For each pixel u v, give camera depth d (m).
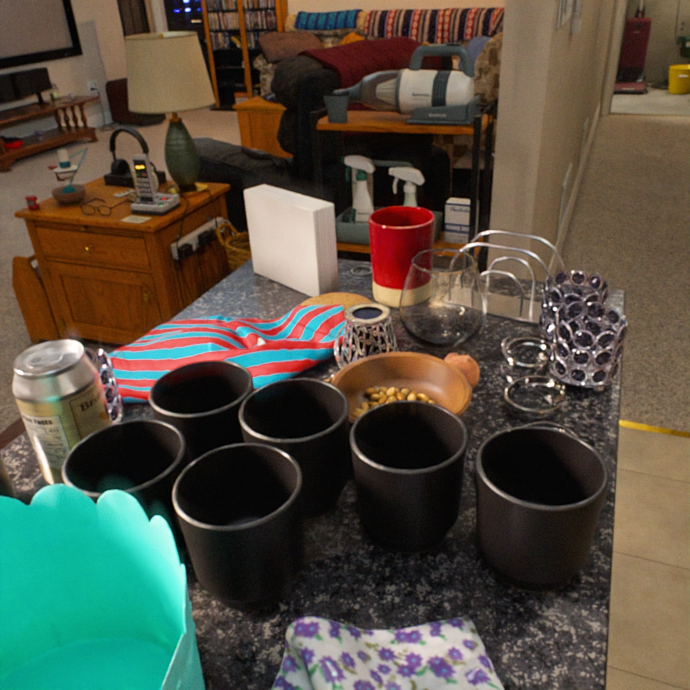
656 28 7.329
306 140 2.412
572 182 3.664
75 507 0.386
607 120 5.957
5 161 5.346
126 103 6.695
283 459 0.454
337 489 0.509
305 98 2.324
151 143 6.052
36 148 5.607
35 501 0.383
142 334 2.431
